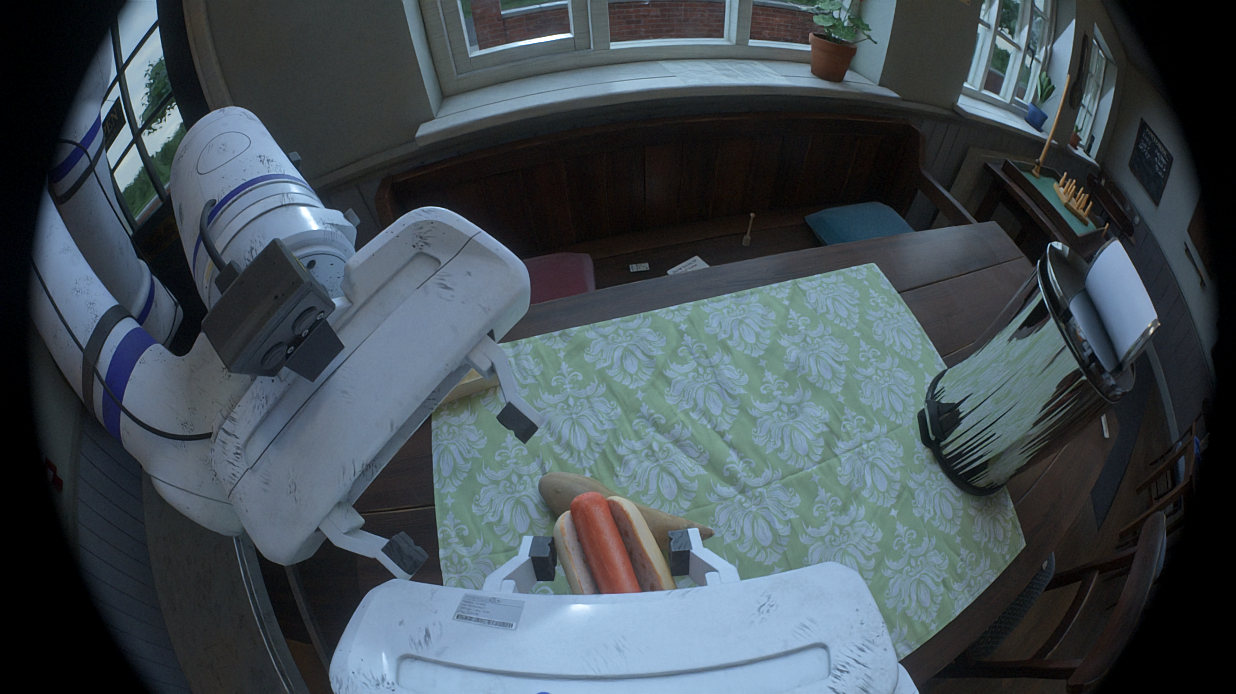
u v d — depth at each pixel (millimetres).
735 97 860
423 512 411
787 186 1104
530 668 93
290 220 142
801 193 1138
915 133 936
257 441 127
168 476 117
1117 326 146
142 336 129
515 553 384
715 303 581
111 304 98
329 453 135
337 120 656
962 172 1179
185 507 121
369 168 761
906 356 507
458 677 87
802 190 1129
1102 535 588
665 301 588
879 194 1206
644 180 990
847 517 385
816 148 1003
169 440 127
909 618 294
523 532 400
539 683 89
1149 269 933
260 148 151
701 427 468
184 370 158
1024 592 396
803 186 1116
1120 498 627
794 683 80
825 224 1005
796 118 895
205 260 118
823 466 425
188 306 798
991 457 320
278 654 266
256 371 96
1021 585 262
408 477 437
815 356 518
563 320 575
